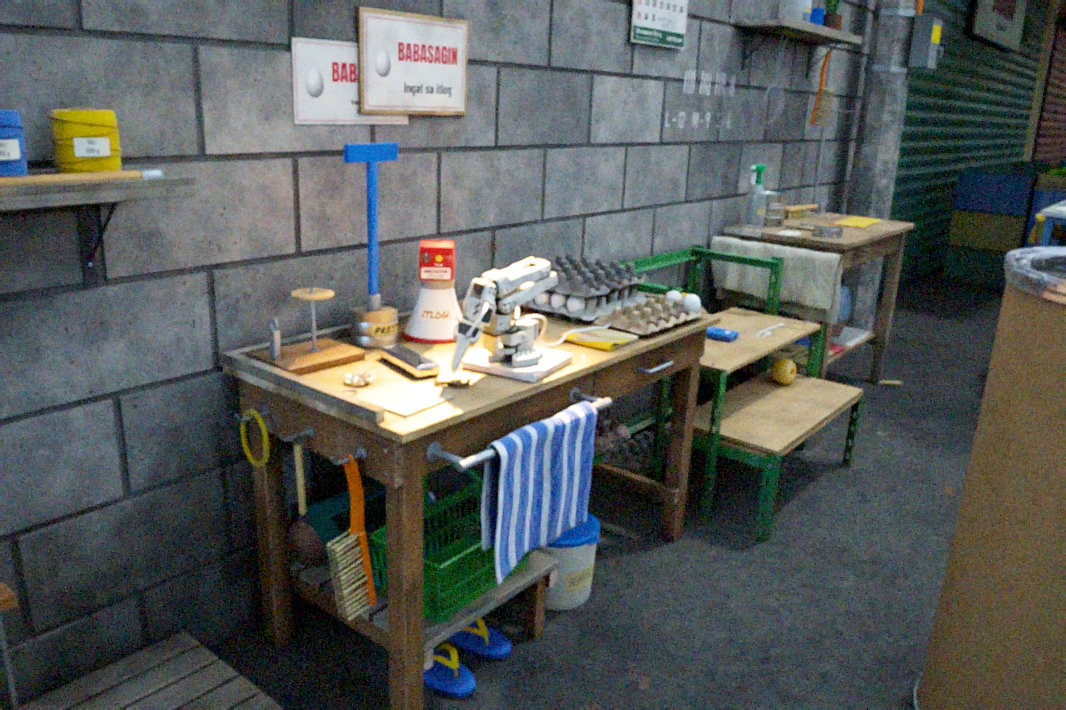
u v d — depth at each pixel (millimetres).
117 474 1501
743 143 3178
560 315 2030
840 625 1923
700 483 2627
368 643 1794
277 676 1677
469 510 2336
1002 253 5797
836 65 3727
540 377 1581
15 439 1347
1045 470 1288
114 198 1195
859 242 2953
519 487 1477
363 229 1826
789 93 3395
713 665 1770
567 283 2033
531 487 1518
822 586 2081
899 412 3323
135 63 1368
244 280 1622
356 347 1735
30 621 1434
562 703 1640
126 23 1341
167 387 1542
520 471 1470
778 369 2717
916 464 2832
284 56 1582
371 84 1744
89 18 1295
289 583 1752
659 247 2839
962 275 5992
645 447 2671
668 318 1958
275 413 1541
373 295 1739
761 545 2268
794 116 3482
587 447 1630
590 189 2455
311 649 1765
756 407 2528
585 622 1901
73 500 1446
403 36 1781
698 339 2111
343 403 1384
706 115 2898
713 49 2839
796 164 3607
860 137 3880
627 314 1960
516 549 1509
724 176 3102
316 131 1676
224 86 1500
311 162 1684
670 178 2799
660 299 2068
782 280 2930
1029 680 1343
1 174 1137
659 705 1644
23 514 1383
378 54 1741
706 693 1683
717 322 2107
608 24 2350
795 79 3414
